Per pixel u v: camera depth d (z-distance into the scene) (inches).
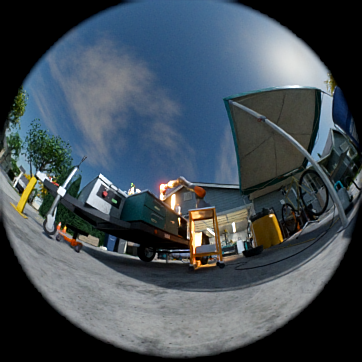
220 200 214.35
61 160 185.30
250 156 96.59
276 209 140.33
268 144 98.63
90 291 4.07
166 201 283.46
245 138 80.93
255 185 126.59
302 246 12.34
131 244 328.47
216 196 224.97
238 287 8.97
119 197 45.02
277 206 142.00
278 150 96.48
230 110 60.03
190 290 11.52
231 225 311.89
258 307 2.38
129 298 6.18
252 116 69.04
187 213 230.90
